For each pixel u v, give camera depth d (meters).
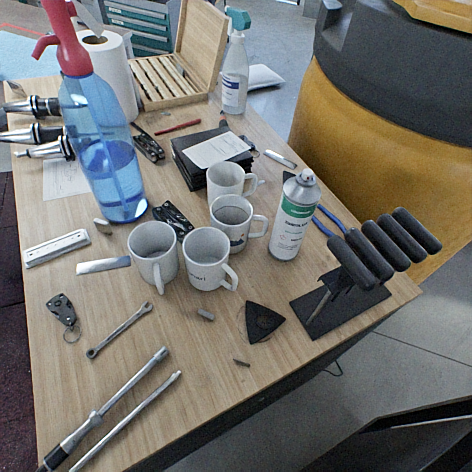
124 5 2.188
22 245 0.585
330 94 0.954
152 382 0.457
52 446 0.401
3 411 1.139
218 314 0.533
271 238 0.598
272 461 1.126
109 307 0.524
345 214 0.710
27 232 0.604
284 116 2.619
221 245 0.552
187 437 0.520
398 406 1.278
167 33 2.243
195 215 0.669
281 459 1.132
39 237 0.600
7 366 1.232
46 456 0.378
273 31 3.875
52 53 1.319
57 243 0.581
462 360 1.424
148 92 0.929
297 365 0.490
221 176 0.671
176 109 0.925
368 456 0.700
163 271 0.520
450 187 0.862
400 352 1.422
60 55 0.397
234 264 0.599
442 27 0.655
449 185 0.858
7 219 1.681
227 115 0.928
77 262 0.572
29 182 0.689
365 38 0.755
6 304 1.387
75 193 0.679
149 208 0.670
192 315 0.528
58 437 0.407
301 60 3.387
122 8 2.195
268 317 0.526
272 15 4.261
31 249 0.566
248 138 0.863
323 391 1.290
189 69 1.031
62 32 0.379
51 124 0.828
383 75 0.758
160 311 0.527
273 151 0.835
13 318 1.351
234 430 1.176
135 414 0.422
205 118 0.908
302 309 0.547
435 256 1.161
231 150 0.718
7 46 1.319
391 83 0.753
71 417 0.422
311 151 1.101
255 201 0.711
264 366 0.485
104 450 0.402
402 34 0.683
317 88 1.018
